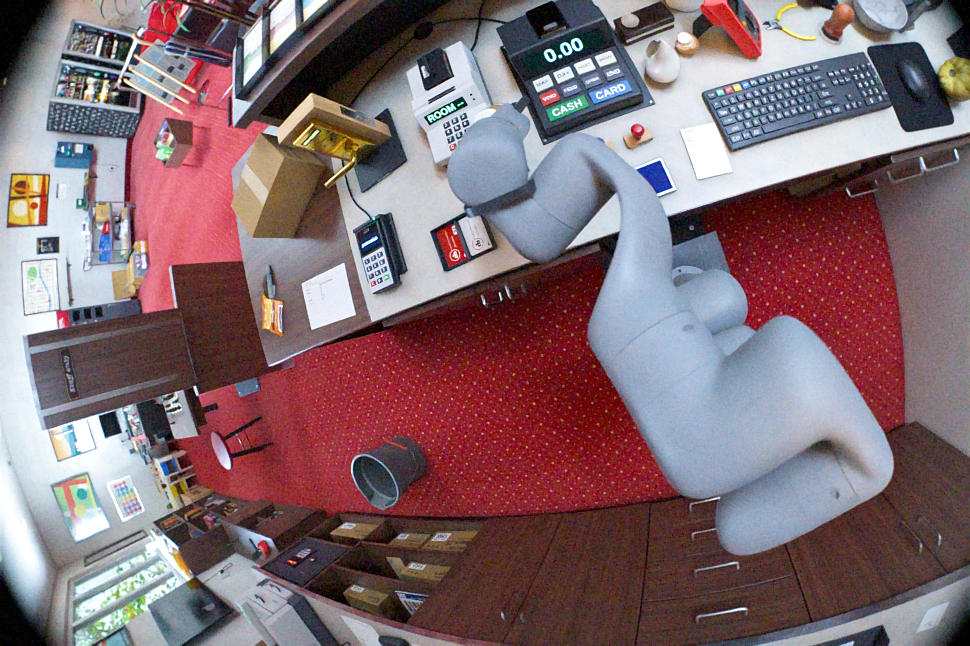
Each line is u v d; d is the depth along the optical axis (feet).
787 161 1.651
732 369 0.630
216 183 8.188
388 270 2.749
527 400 5.330
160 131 6.930
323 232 3.154
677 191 1.989
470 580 3.991
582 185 0.990
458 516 6.238
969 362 1.682
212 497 11.520
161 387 4.454
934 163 1.651
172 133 6.883
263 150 2.678
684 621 2.291
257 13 5.129
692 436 0.650
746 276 3.893
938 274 2.039
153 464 12.430
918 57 0.956
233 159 7.681
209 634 4.281
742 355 0.625
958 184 1.425
